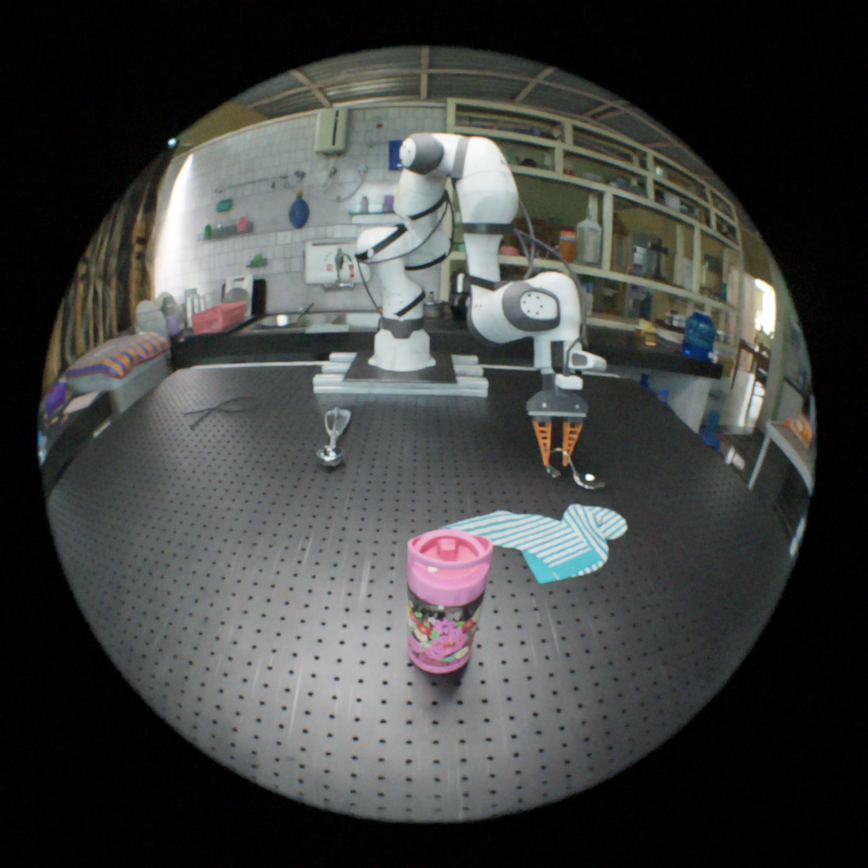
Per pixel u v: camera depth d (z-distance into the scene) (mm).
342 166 2001
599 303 7366
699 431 2447
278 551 510
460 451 780
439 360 1159
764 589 375
